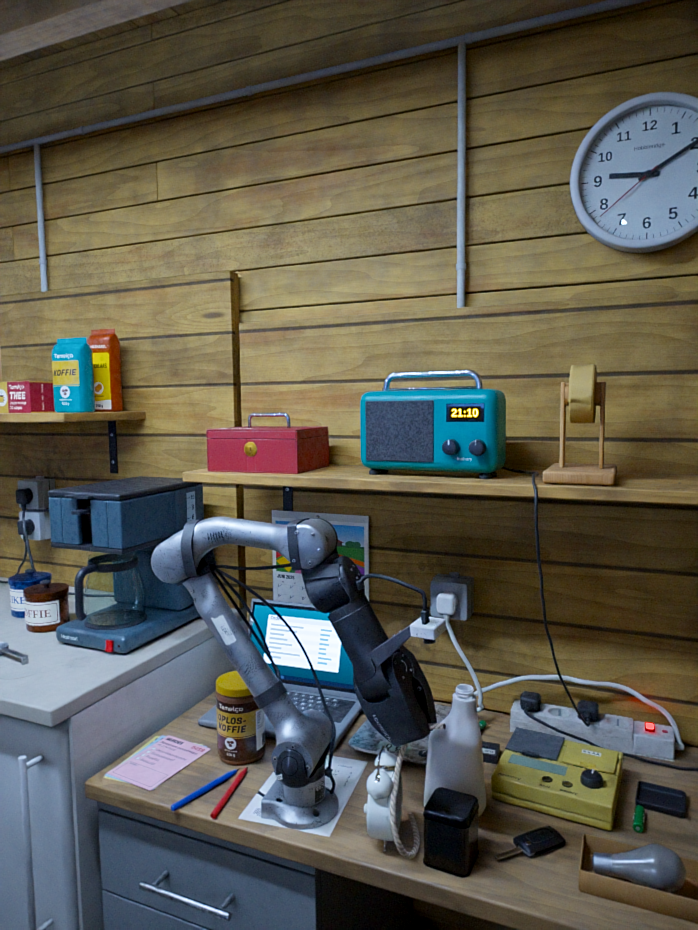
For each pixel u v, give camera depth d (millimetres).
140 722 1266
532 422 1262
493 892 848
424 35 1329
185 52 1558
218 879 1030
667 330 1155
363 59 1361
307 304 1488
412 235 1376
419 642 1398
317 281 1473
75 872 1138
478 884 862
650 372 1172
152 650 1325
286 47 1453
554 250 1266
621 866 848
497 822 989
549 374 1242
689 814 1002
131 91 1630
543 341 1241
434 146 1340
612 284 1230
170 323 1584
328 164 1437
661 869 819
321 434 1353
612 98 1202
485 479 1124
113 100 1654
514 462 1283
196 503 1485
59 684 1168
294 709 1016
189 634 1415
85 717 1136
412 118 1353
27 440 1814
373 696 941
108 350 1568
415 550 1383
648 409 1179
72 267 1758
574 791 994
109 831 1118
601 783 1001
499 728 1272
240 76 1505
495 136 1290
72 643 1344
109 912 1135
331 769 1026
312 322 1431
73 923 1138
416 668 954
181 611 1453
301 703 1351
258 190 1512
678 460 1166
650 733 1169
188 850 1050
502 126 1283
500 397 1118
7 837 1176
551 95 1243
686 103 1109
